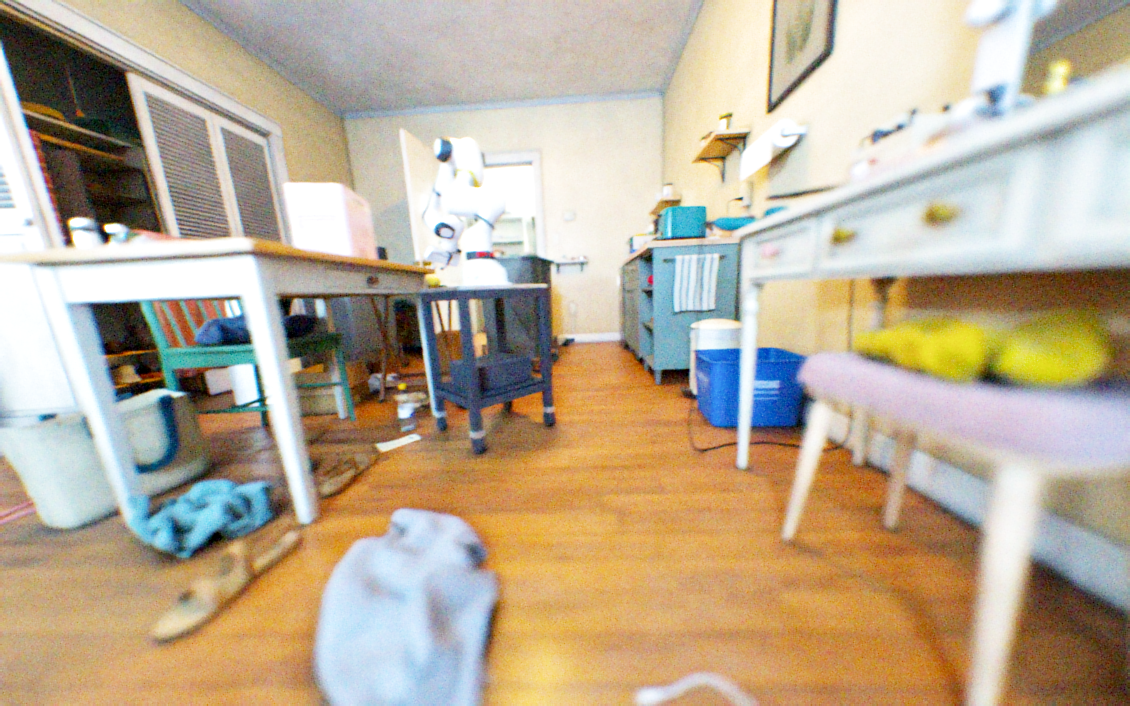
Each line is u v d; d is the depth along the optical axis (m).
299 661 0.569
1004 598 0.416
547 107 3.625
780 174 1.563
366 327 2.705
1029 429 0.377
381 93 3.367
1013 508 0.407
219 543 0.867
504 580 0.713
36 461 0.895
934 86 0.878
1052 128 0.337
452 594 0.614
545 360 1.472
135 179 2.252
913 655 0.535
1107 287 0.601
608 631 0.595
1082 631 0.559
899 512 0.864
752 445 1.263
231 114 2.521
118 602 0.703
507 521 0.900
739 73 1.917
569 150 3.700
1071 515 0.657
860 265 0.577
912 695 0.484
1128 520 0.587
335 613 0.585
